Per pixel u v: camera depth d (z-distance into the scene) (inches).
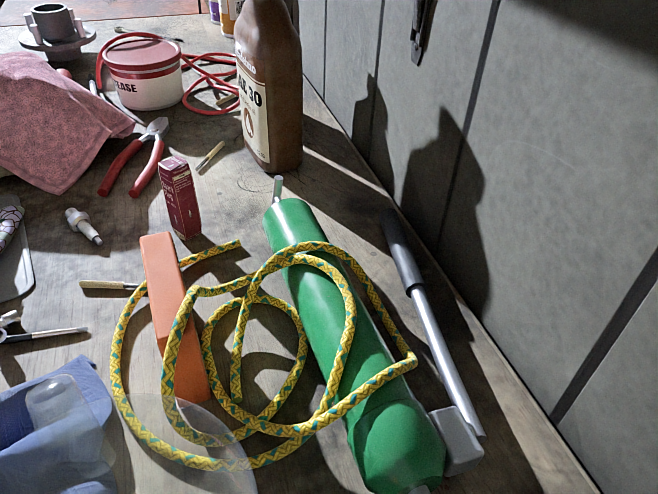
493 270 16.88
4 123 22.93
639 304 11.60
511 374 16.29
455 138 17.64
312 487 13.37
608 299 12.23
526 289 15.32
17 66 23.97
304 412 15.05
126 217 22.07
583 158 12.16
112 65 28.13
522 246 15.11
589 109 11.70
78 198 23.05
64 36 34.67
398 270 19.09
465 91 16.50
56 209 22.37
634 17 10.16
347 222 22.21
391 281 19.44
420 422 12.51
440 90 18.01
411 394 13.52
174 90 30.14
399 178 22.97
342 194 23.86
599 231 12.10
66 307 17.98
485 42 15.14
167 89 29.66
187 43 39.01
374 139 25.03
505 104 14.63
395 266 20.10
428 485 12.27
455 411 13.74
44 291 18.55
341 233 21.61
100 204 22.74
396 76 21.28
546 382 15.23
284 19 20.98
